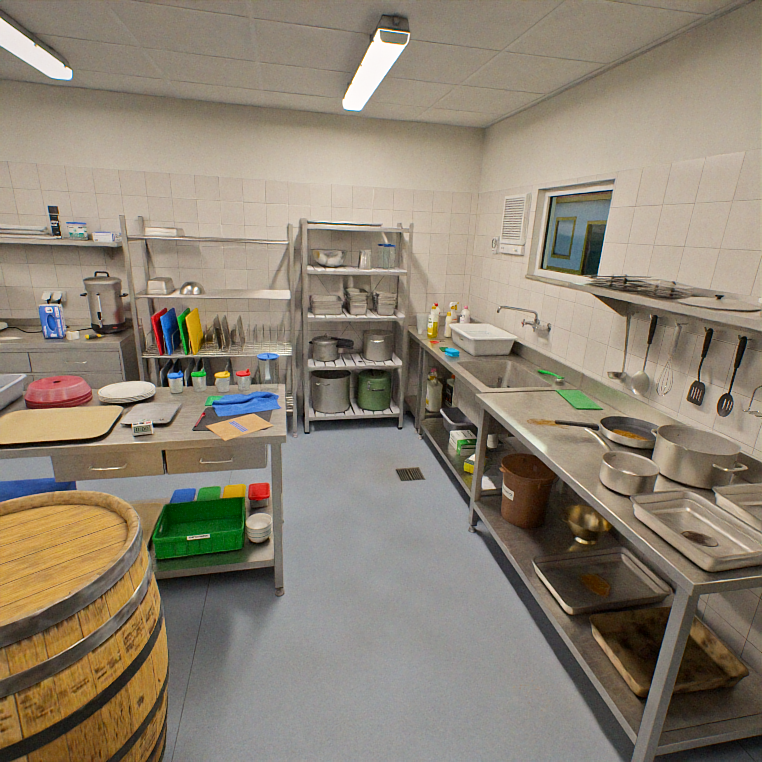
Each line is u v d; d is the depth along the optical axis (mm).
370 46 2196
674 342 2090
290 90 3176
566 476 1812
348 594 2346
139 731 1376
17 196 3524
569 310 2928
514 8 1894
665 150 2184
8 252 3620
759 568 1336
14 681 1087
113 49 2580
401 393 4178
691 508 1591
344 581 2429
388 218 4122
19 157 3456
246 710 1778
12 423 2024
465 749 1679
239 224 3889
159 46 2492
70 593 1148
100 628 1215
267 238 3966
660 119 2210
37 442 1865
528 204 3349
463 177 4148
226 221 3862
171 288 3709
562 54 2351
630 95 2393
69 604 1143
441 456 3810
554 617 1981
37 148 3461
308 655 2009
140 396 2298
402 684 1901
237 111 3643
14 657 1081
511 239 3560
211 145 3676
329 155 3870
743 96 1824
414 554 2652
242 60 2629
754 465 1784
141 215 3724
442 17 1996
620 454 1802
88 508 1532
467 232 4306
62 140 3476
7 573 1249
